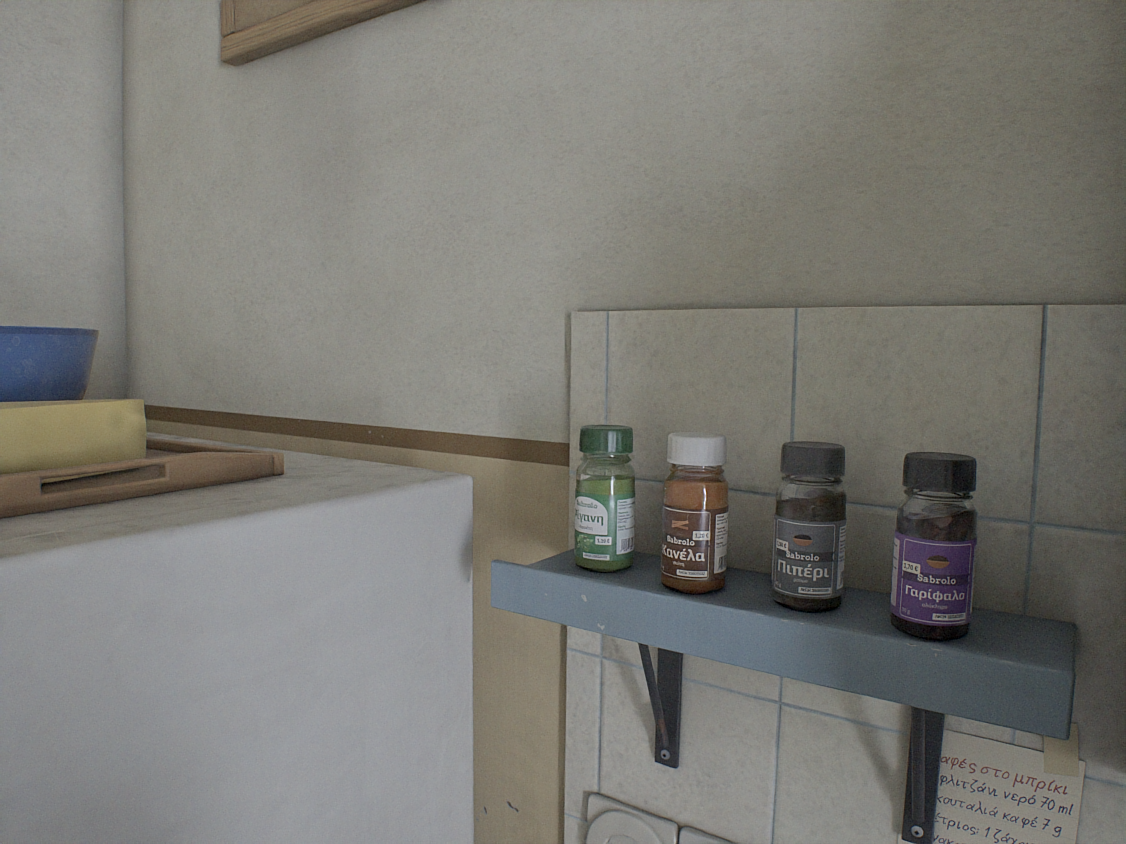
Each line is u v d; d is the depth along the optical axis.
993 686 0.373
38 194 0.967
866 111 0.516
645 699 0.633
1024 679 0.365
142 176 1.025
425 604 0.583
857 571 0.532
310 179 0.833
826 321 0.533
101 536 0.395
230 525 0.445
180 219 0.978
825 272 0.539
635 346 0.617
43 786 0.365
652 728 0.631
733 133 0.569
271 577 0.470
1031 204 0.466
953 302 0.495
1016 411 0.472
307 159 0.833
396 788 0.568
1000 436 0.477
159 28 0.984
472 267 0.715
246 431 0.925
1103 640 0.452
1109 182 0.442
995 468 0.480
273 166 0.867
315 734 0.503
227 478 0.558
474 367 0.721
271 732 0.475
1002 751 0.485
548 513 0.685
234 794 0.455
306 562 0.491
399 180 0.759
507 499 0.709
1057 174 0.457
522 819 0.725
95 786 0.386
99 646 0.385
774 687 0.571
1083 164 0.449
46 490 0.470
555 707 0.695
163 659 0.414
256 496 0.513
